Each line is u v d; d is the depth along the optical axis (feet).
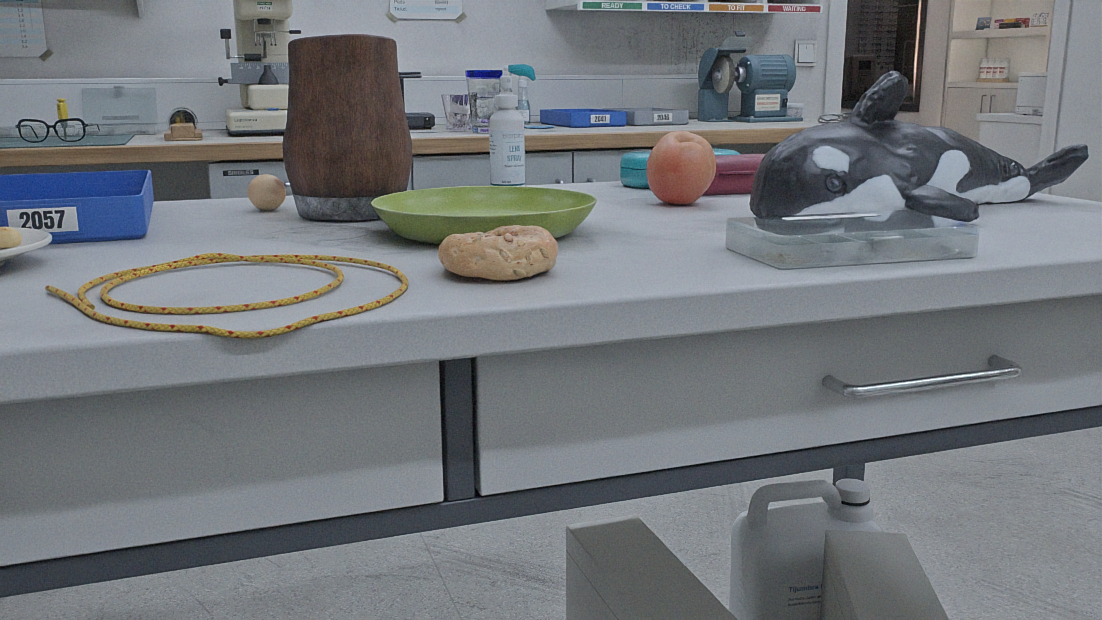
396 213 2.743
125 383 1.845
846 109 28.778
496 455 2.252
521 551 7.254
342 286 2.271
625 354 2.304
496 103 3.902
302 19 8.948
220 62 8.802
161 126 8.457
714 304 2.224
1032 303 2.679
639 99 9.837
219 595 6.666
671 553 3.936
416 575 6.917
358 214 3.226
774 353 2.440
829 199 3.024
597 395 2.304
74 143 6.868
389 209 3.058
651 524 7.675
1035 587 6.710
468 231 2.690
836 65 10.813
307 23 8.970
